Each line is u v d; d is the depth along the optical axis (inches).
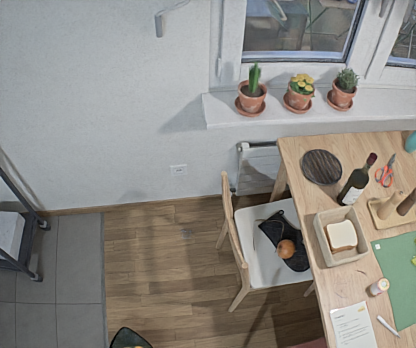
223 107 51.75
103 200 77.06
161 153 65.40
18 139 54.79
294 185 51.94
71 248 74.95
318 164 54.25
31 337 61.88
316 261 45.23
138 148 63.07
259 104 49.48
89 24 39.15
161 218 80.32
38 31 37.84
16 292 67.44
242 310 68.87
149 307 68.53
